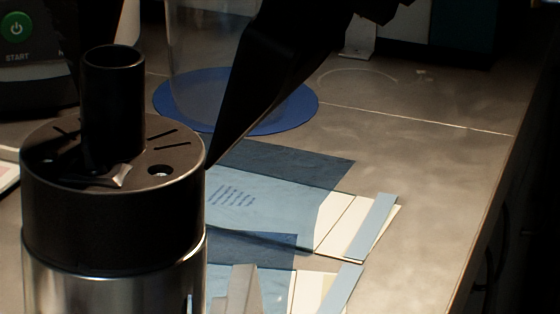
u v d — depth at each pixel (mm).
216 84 1187
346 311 874
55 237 484
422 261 934
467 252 948
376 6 427
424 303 886
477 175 1054
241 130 471
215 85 1185
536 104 1260
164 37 1283
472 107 1170
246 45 442
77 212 476
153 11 1344
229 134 476
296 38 438
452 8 1228
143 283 490
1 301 865
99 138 490
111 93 480
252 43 441
